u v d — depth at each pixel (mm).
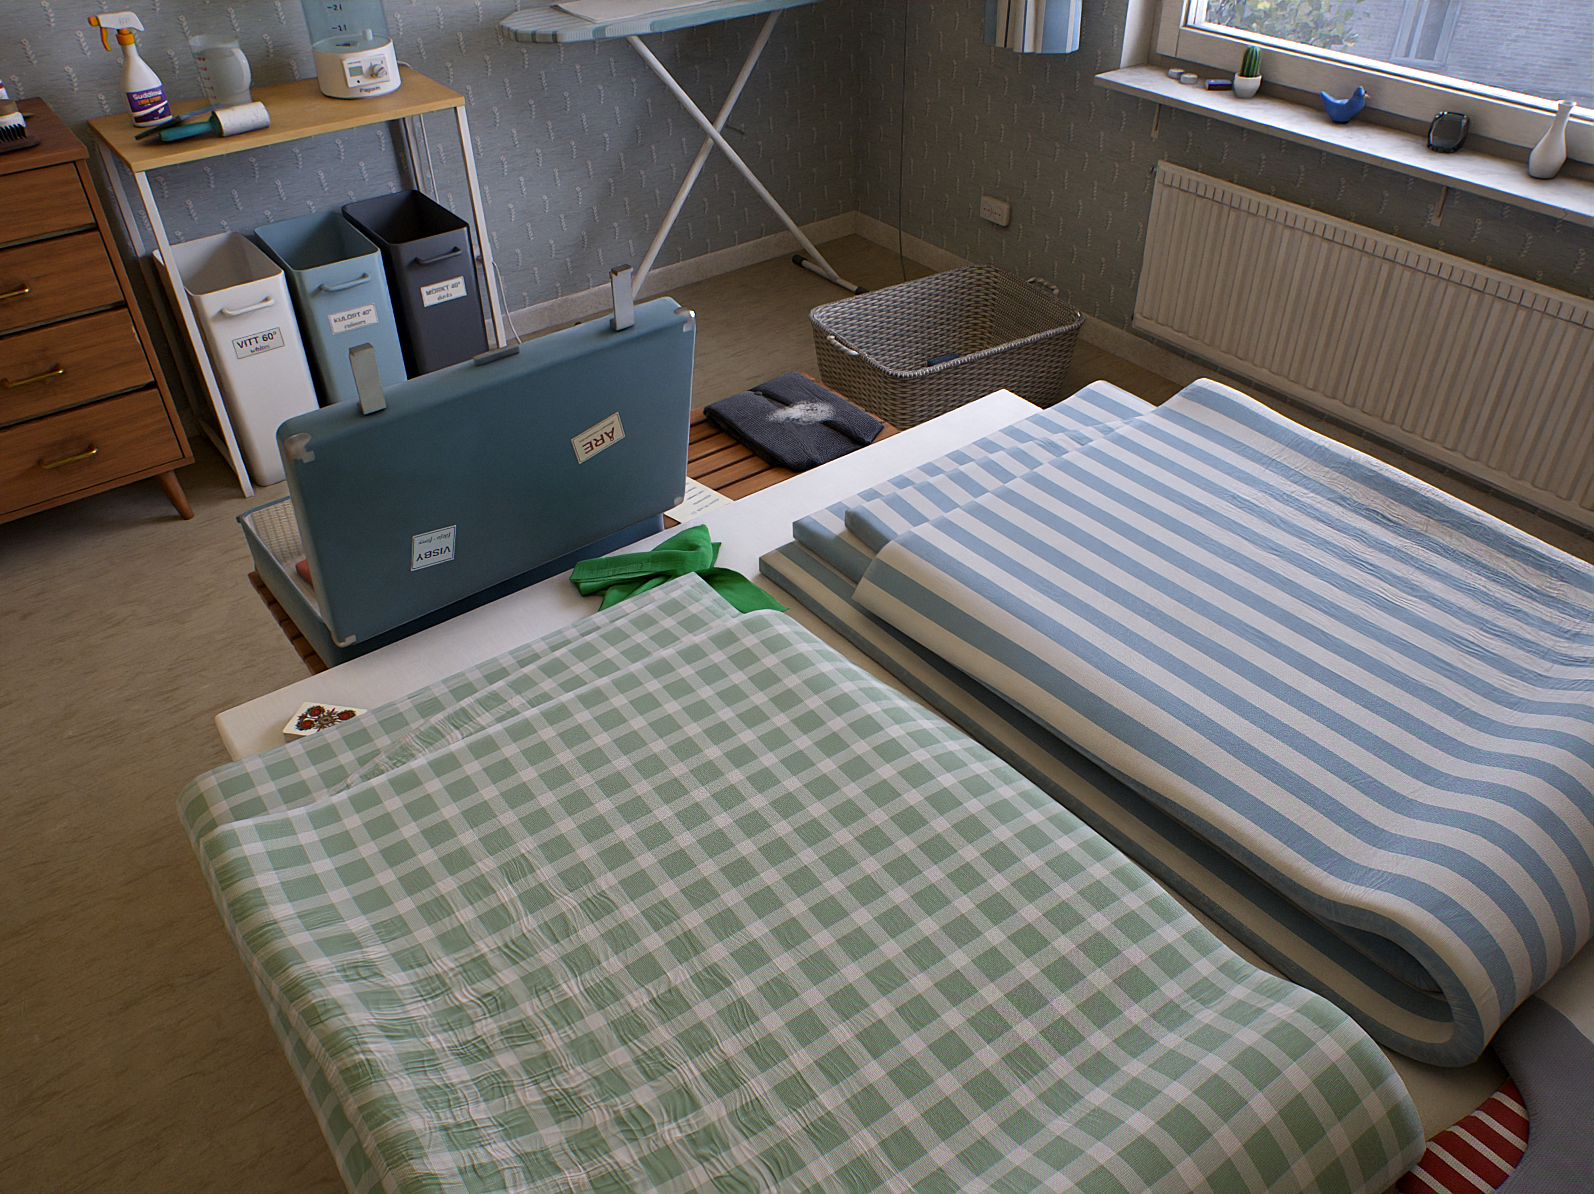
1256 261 2912
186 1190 1624
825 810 1259
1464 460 2679
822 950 1125
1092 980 1094
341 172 3104
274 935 1123
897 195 3982
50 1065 1771
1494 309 2503
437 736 1399
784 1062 1037
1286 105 2843
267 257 2842
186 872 2048
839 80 3891
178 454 2762
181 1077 1753
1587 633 1456
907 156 3874
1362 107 2694
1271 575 1564
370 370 1398
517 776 1305
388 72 2782
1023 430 1983
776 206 3586
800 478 1991
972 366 2945
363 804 1274
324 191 3101
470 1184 942
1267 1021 1038
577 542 1789
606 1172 964
